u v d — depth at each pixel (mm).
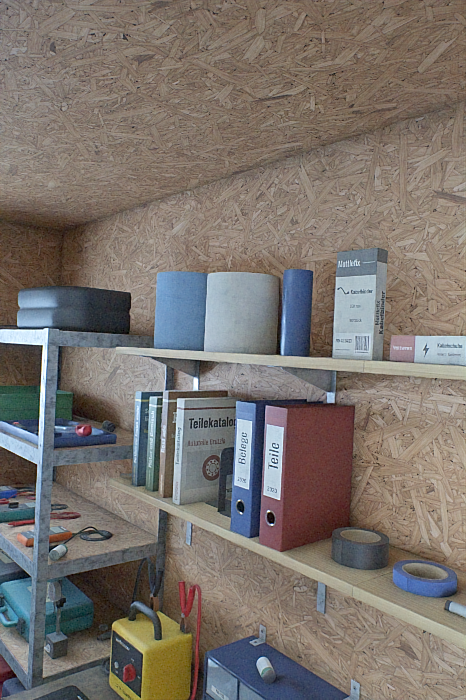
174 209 2004
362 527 1336
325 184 1462
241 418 1310
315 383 1383
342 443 1327
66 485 2627
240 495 1304
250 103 1235
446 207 1198
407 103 1198
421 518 1218
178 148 1537
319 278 1467
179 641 1597
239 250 1720
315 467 1264
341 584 1063
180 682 1603
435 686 1180
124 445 1865
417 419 1234
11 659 1835
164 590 1970
